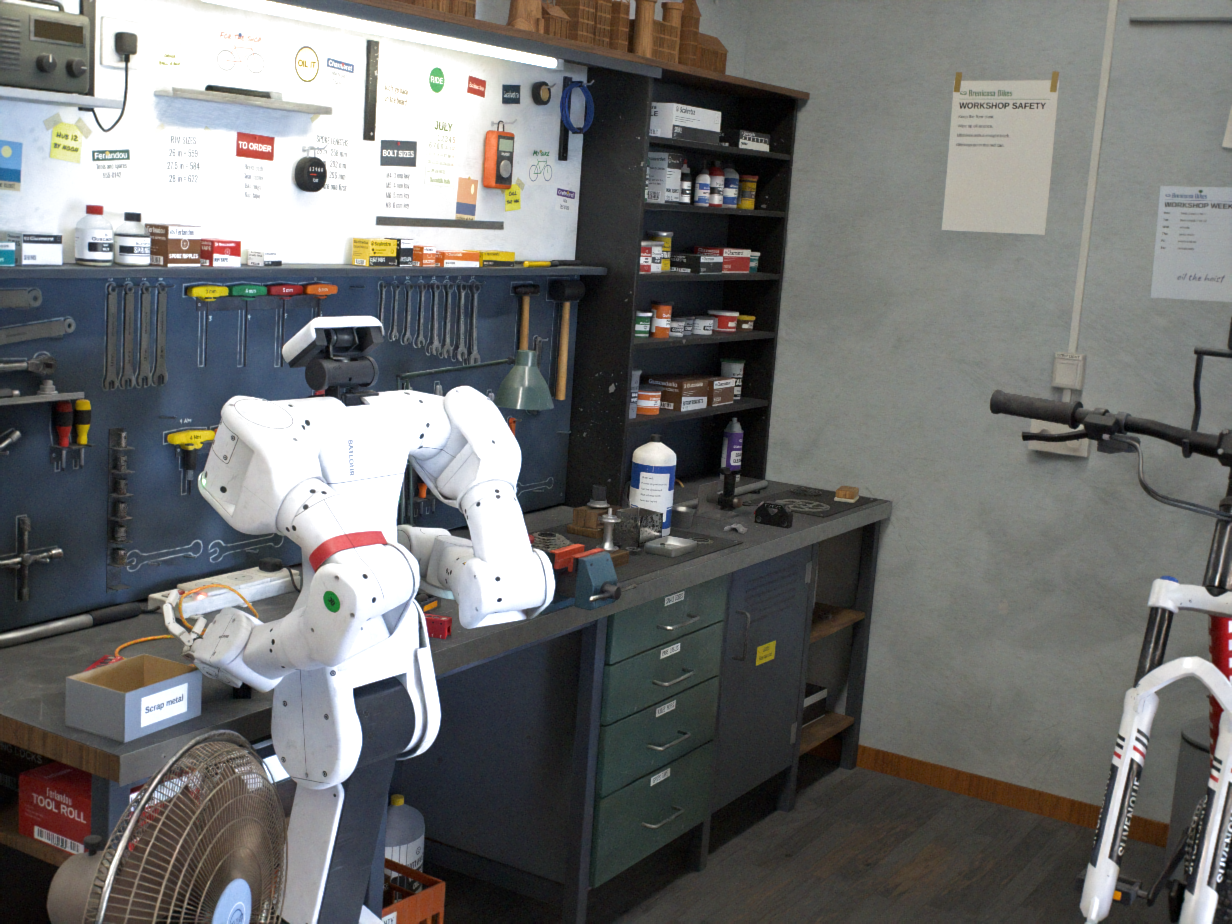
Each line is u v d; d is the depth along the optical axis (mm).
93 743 2284
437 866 3927
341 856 2420
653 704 3639
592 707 3415
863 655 4755
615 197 4076
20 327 2686
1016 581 4532
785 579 4186
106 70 2791
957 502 4601
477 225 3773
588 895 3825
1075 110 4307
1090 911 2005
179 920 1807
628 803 3592
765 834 4274
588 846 3490
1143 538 4330
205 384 3078
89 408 2810
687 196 4392
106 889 1731
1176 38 4150
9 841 2472
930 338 4593
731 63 4746
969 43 4442
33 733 2340
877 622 4775
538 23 3616
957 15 4451
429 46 3528
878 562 4752
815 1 4672
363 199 3416
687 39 4243
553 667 3506
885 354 4671
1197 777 4003
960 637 4640
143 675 2478
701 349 4834
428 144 3573
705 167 4439
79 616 2827
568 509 4224
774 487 4781
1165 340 4245
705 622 3790
